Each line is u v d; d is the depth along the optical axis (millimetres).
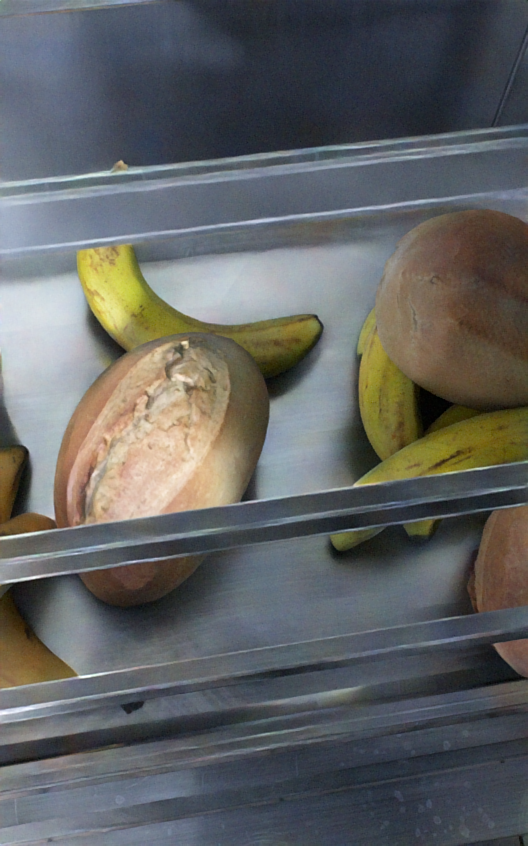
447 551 795
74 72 908
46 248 231
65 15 857
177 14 875
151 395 723
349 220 866
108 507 714
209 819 1082
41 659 727
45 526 743
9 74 899
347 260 861
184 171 238
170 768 695
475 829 1093
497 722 1125
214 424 716
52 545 389
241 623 772
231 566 783
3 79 902
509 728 1124
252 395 738
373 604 781
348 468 810
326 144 1035
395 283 700
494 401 754
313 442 815
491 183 237
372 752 1110
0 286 838
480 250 687
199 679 536
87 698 530
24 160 987
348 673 765
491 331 706
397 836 1087
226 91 955
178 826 1079
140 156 1007
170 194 223
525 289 711
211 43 906
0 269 840
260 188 226
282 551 789
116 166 812
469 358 710
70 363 823
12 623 731
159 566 720
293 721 714
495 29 945
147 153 1005
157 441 711
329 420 820
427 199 238
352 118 1011
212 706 754
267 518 396
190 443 712
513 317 711
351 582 785
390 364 779
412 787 1102
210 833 1078
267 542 394
